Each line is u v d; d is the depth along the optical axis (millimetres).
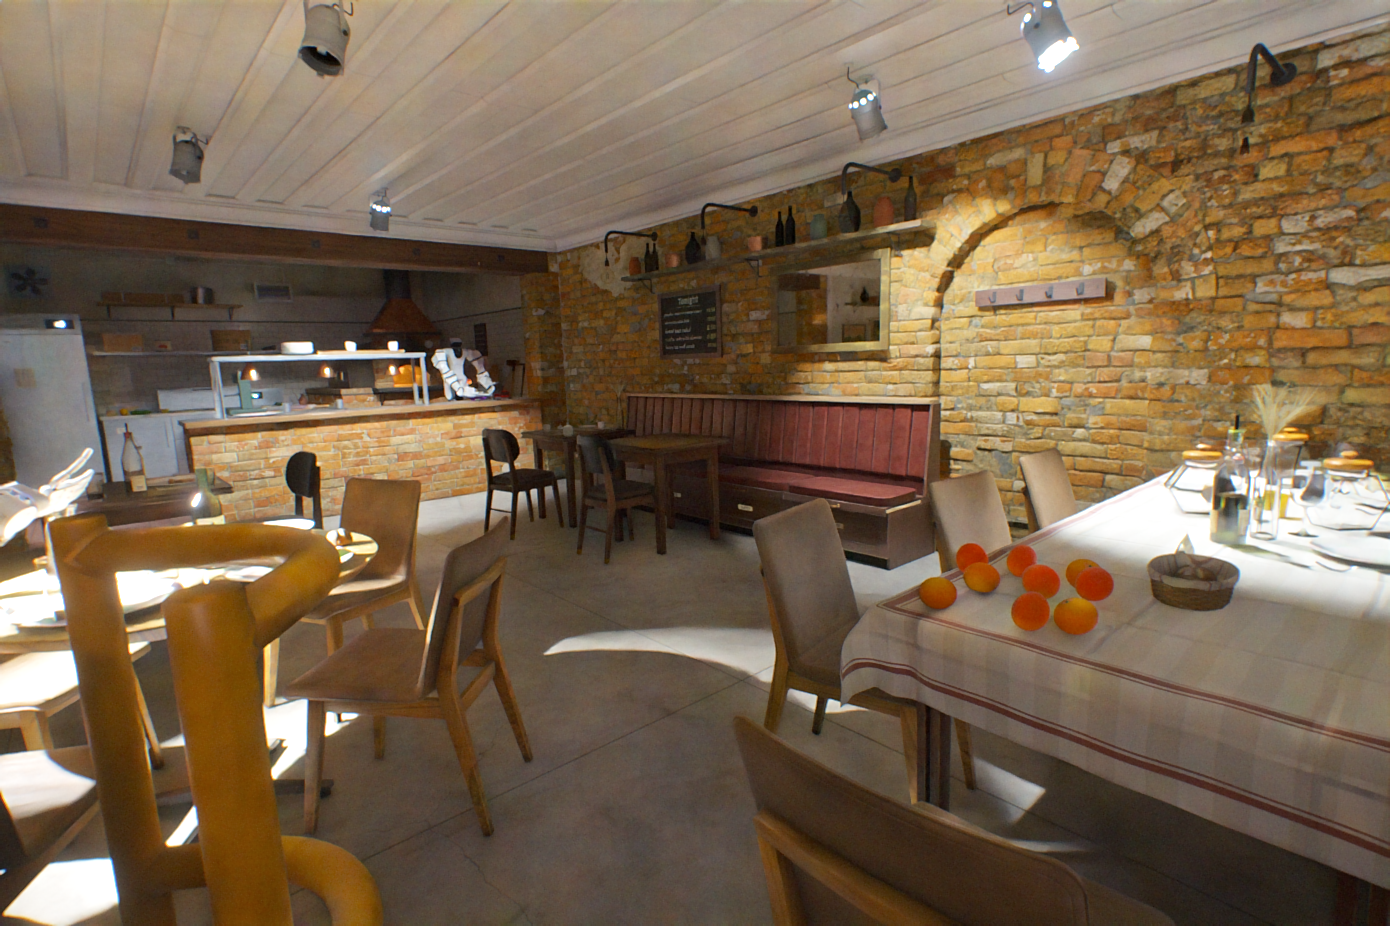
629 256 6647
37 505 1772
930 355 4430
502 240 7159
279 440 6026
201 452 5672
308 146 4218
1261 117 3105
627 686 2816
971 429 4408
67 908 1759
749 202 5433
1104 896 1084
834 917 917
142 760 1326
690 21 2858
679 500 5601
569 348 7675
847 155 4644
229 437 5786
